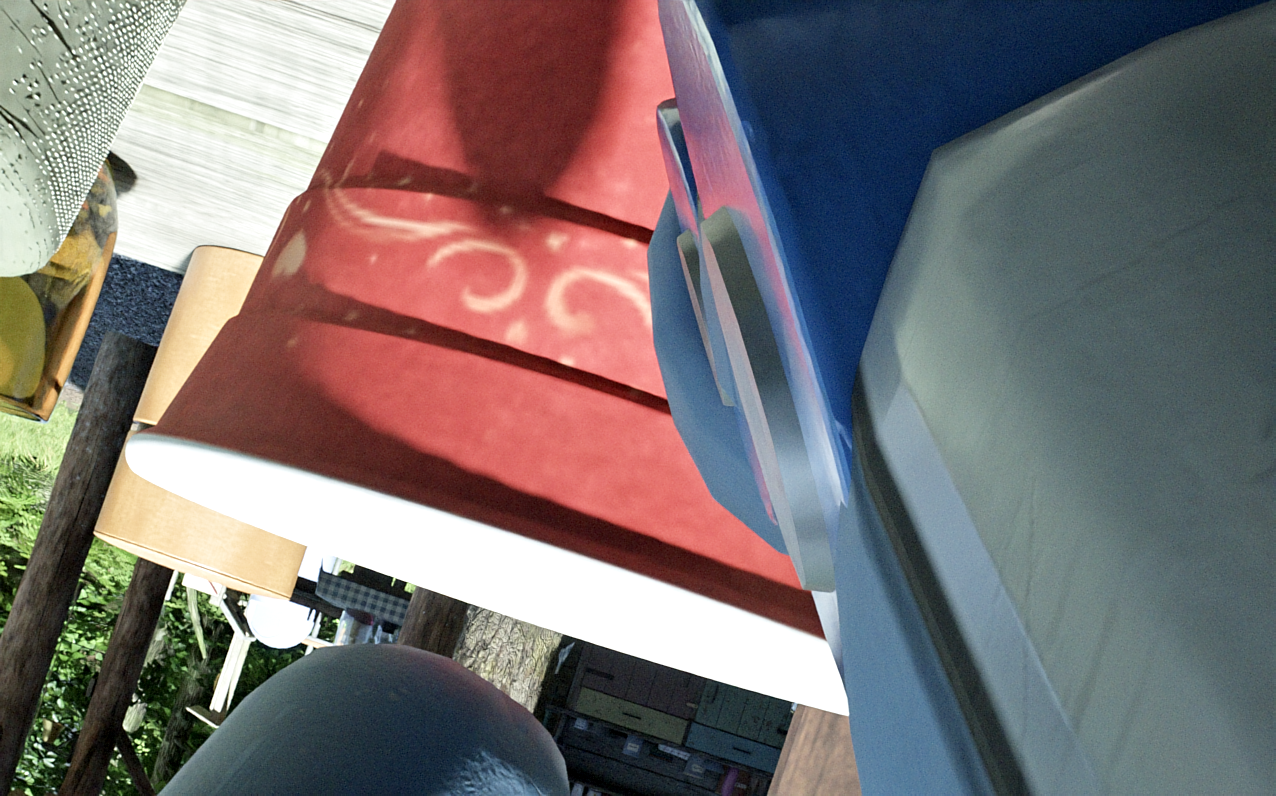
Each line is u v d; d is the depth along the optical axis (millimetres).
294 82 436
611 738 11163
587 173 147
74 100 226
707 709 10809
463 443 139
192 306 666
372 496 137
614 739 11164
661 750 11010
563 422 140
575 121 149
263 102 462
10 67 201
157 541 643
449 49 157
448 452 139
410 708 96
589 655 10797
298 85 438
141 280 5893
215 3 395
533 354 143
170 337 669
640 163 147
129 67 249
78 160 247
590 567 135
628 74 150
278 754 93
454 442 139
